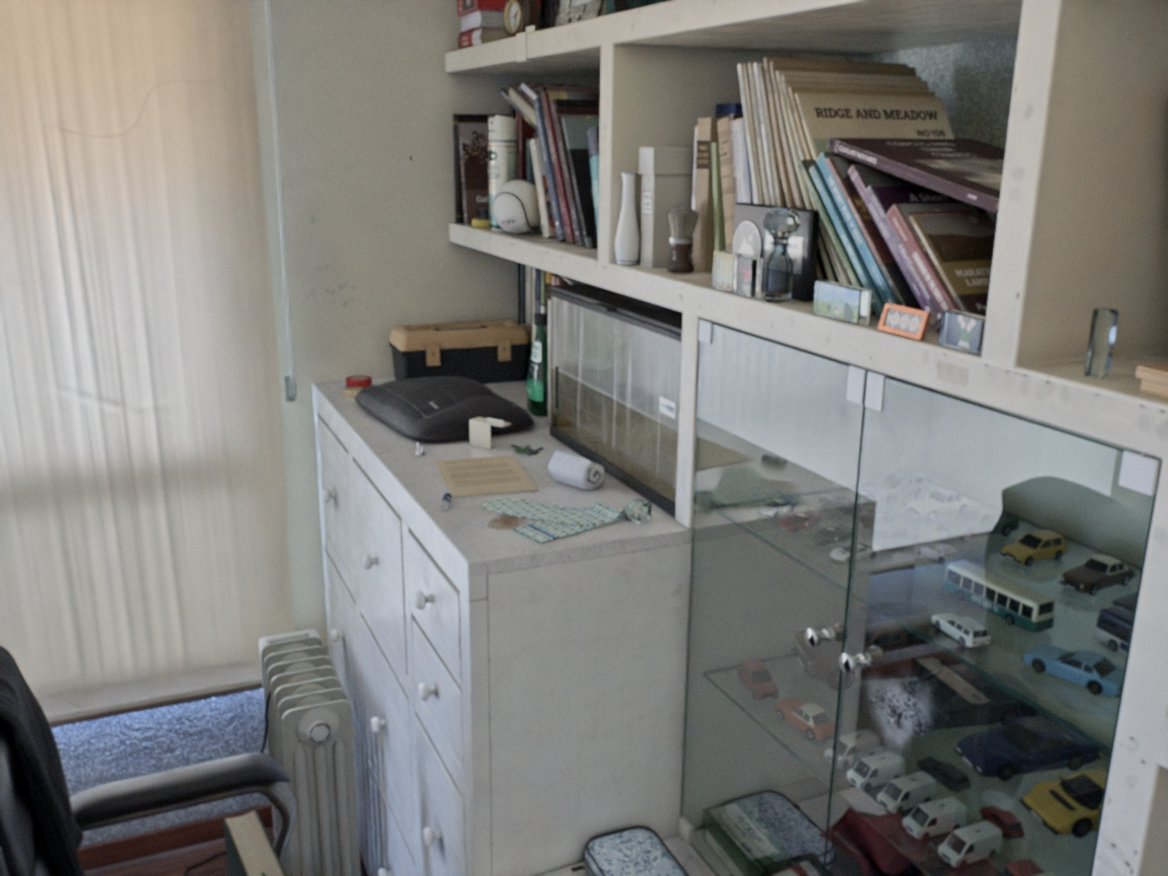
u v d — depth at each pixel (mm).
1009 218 991
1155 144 1003
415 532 1761
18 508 2354
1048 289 996
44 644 2451
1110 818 955
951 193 1159
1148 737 909
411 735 1949
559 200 2147
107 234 2284
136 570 2490
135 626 2522
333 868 2278
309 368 2568
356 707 2465
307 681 2258
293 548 2667
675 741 1734
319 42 2389
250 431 2513
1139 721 916
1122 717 932
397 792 2121
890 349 1163
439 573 1639
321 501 2629
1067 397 951
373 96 2466
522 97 2371
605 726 1668
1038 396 981
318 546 2693
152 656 2559
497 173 2362
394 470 1909
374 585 2113
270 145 2402
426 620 1746
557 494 1791
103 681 2527
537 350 2267
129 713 2566
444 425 2081
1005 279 1003
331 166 2468
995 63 1576
